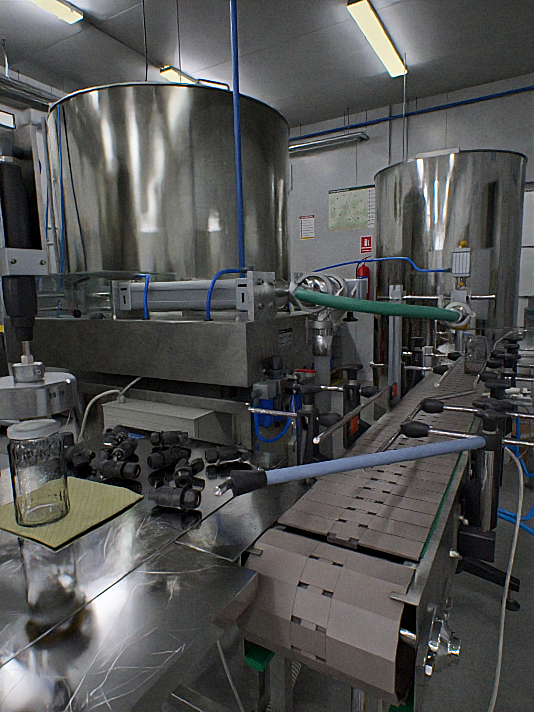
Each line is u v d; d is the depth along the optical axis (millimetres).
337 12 3311
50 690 362
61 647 406
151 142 1940
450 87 4619
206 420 1103
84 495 703
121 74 4165
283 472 551
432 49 3865
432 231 3133
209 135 1988
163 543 570
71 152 2061
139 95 1911
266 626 519
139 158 1950
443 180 3055
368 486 718
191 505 644
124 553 550
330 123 5413
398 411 1143
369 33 3515
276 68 4128
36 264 582
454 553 668
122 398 1220
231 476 540
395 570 506
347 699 1274
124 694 357
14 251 556
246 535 584
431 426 1015
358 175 5332
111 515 638
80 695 357
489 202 3039
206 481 752
